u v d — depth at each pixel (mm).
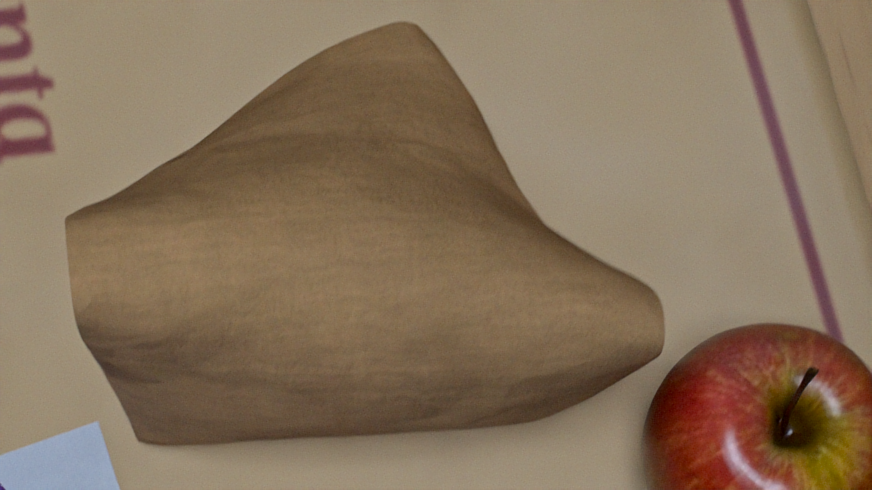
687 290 485
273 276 396
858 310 484
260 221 401
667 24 496
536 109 492
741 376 424
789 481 414
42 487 476
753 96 493
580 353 408
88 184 489
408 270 400
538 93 493
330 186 411
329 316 399
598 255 486
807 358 428
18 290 485
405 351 405
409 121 446
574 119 492
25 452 478
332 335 401
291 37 495
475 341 404
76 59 495
